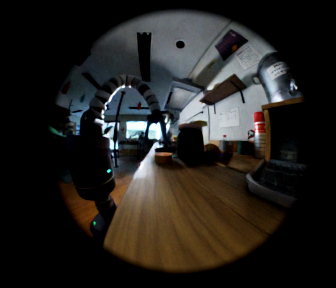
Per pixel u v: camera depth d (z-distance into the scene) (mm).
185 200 65
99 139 207
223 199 59
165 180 109
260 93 206
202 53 605
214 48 389
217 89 413
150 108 402
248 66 193
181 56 717
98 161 193
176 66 964
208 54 531
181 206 56
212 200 61
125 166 1774
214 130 669
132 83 351
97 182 164
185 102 1213
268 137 110
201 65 751
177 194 76
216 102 607
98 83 741
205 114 788
